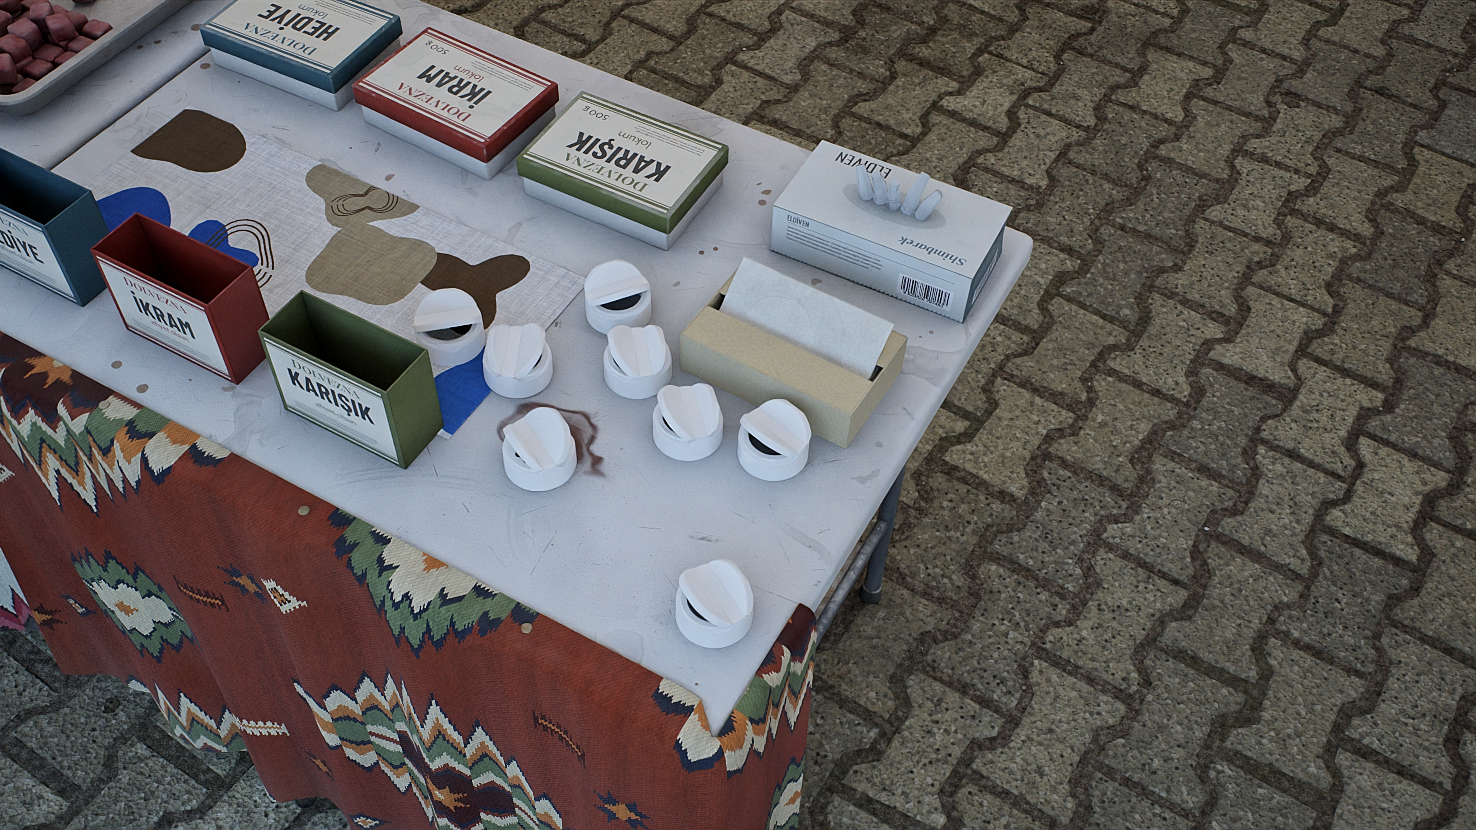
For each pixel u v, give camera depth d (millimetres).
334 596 1287
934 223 1418
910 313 1428
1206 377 2377
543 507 1263
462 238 1473
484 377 1350
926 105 2810
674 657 1171
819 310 1336
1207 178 2701
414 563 1218
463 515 1255
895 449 1318
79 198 1336
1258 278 2530
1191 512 2199
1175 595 2101
